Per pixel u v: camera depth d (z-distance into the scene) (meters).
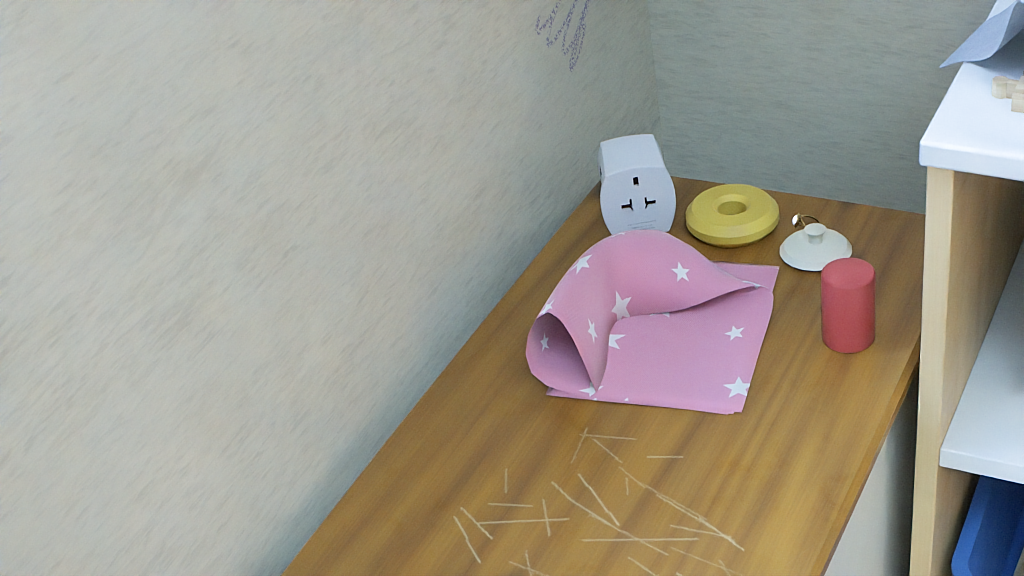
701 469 0.940
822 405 0.975
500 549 0.905
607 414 0.990
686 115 1.377
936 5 1.184
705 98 1.353
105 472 0.774
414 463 0.972
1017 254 1.188
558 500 0.932
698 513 0.911
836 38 1.248
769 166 1.382
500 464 0.963
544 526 0.916
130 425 0.785
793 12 1.246
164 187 0.762
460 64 1.021
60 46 0.661
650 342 1.039
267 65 0.817
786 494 0.916
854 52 1.251
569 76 1.189
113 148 0.716
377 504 0.946
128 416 0.781
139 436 0.795
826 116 1.313
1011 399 1.054
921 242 1.107
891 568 1.186
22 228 0.671
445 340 1.103
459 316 1.115
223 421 0.866
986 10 1.168
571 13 1.162
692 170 1.424
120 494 0.790
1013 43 0.921
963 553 1.145
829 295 0.983
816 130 1.329
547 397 1.009
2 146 0.644
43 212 0.681
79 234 0.709
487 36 1.047
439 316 1.086
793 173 1.377
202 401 0.842
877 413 0.964
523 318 1.081
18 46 0.635
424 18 0.961
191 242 0.796
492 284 1.153
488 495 0.942
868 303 0.985
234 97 0.797
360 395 1.008
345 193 0.928
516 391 1.018
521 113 1.127
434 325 1.082
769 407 0.979
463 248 1.094
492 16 1.046
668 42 1.322
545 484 0.944
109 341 0.752
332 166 0.907
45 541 0.740
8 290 0.672
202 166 0.787
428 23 0.967
